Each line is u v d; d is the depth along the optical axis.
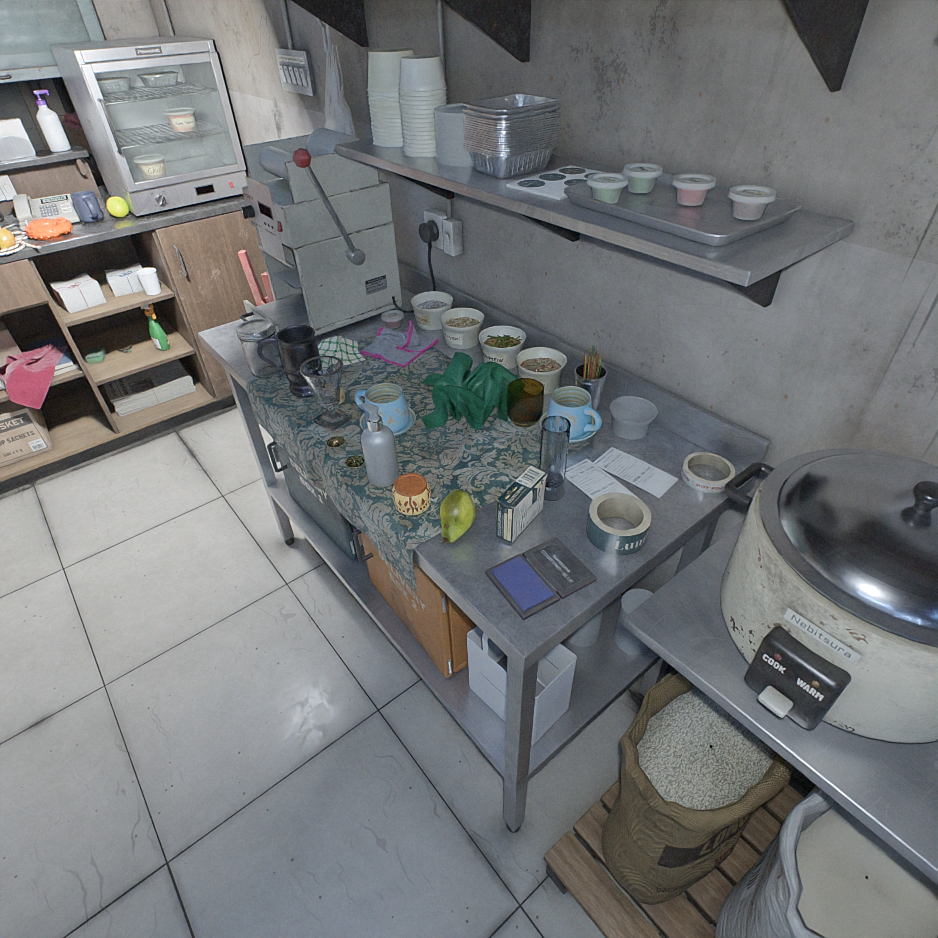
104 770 1.579
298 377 1.340
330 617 1.937
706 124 0.928
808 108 0.812
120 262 2.741
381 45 1.458
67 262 2.612
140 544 2.217
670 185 0.969
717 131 0.920
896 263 0.809
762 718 0.741
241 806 1.499
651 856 1.067
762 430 1.082
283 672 1.787
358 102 1.637
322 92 1.759
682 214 0.865
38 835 1.462
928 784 0.676
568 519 1.049
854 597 0.618
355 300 1.615
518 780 1.225
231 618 1.946
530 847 1.410
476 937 1.281
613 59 1.003
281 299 1.714
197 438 2.726
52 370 2.367
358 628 1.901
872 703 0.648
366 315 1.662
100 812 1.499
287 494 1.960
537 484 0.996
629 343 1.242
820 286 0.898
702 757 1.090
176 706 1.713
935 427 0.858
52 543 2.235
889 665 0.607
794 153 0.849
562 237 1.263
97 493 2.449
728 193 0.836
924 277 0.791
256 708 1.701
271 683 1.760
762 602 0.709
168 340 2.733
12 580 2.100
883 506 0.666
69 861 1.416
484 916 1.309
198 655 1.842
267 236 1.518
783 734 0.725
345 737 1.628
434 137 1.177
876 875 0.934
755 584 0.718
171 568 2.121
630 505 1.017
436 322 1.609
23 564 2.157
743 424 1.109
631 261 1.150
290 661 1.816
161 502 2.394
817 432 1.001
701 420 1.164
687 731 1.123
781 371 1.005
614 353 1.288
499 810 1.474
